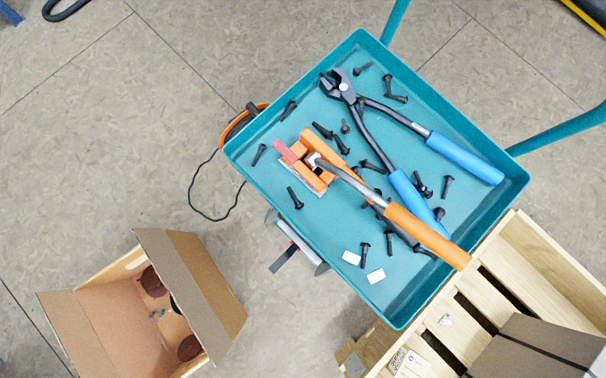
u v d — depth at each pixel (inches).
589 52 58.65
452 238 20.48
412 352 39.17
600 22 12.57
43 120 54.44
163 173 52.72
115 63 56.87
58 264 49.46
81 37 57.93
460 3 60.45
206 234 50.73
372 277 19.80
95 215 51.13
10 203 51.36
